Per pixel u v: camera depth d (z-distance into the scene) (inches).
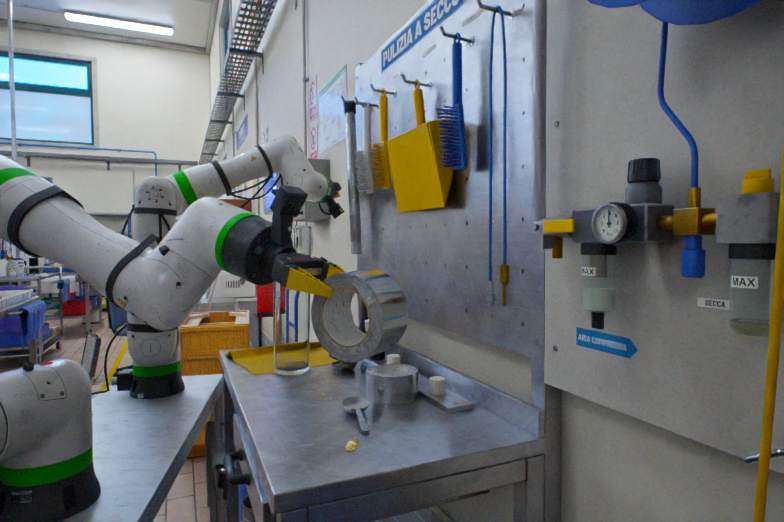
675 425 25.98
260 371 53.98
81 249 30.95
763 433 17.75
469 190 43.80
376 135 63.81
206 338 106.79
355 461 31.76
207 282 31.58
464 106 44.27
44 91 340.82
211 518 53.01
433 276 50.33
